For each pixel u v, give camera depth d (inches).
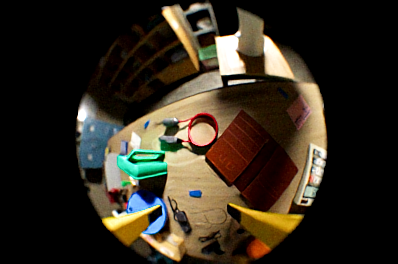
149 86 55.65
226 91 8.42
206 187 7.94
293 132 5.47
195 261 34.26
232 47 12.65
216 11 71.21
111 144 20.44
